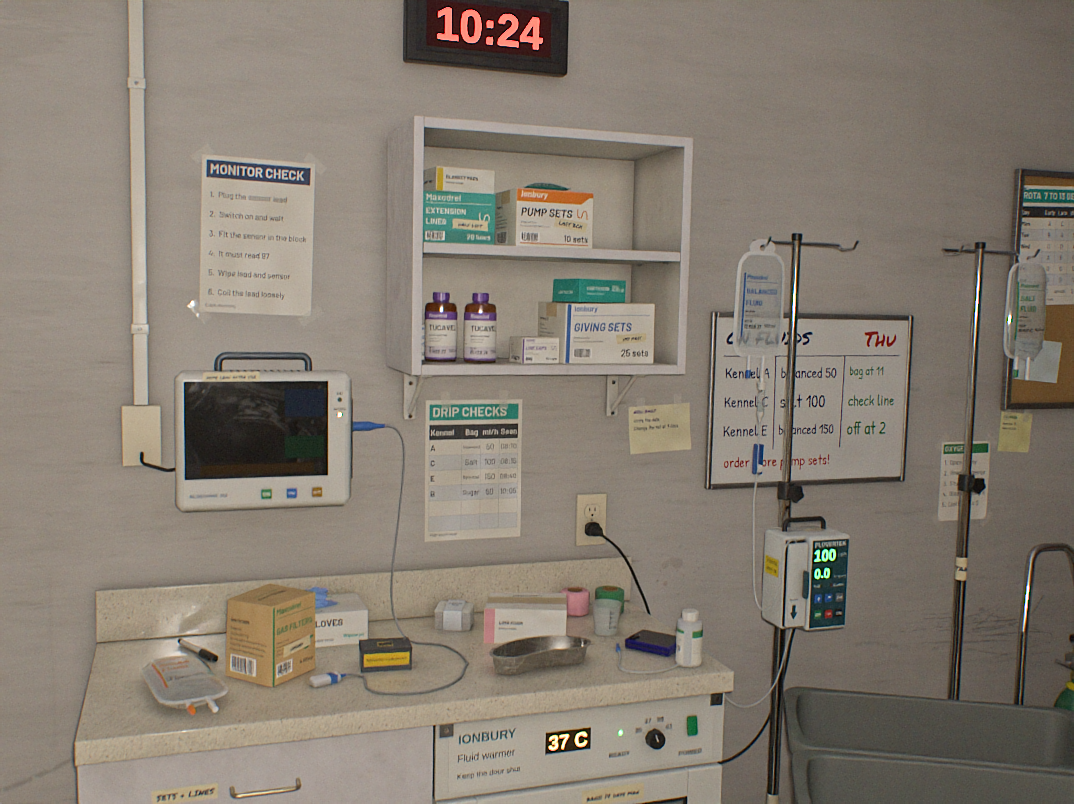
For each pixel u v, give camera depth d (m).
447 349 2.015
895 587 2.633
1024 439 2.719
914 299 2.569
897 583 2.634
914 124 2.521
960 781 1.640
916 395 2.598
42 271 1.934
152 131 1.972
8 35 1.880
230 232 2.034
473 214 2.004
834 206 2.471
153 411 2.009
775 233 2.426
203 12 1.982
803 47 2.404
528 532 2.296
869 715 1.933
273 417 1.908
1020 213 2.627
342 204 2.099
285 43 2.035
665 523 2.404
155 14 1.955
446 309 2.007
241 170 2.030
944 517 2.660
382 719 1.717
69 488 1.984
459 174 1.989
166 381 2.022
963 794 1.641
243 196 2.035
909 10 2.487
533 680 1.859
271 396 1.903
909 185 2.533
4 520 1.953
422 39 2.084
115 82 1.944
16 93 1.893
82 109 1.930
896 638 2.649
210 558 2.081
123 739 1.586
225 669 1.848
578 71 2.234
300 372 1.930
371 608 2.174
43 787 2.019
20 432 1.947
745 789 2.544
